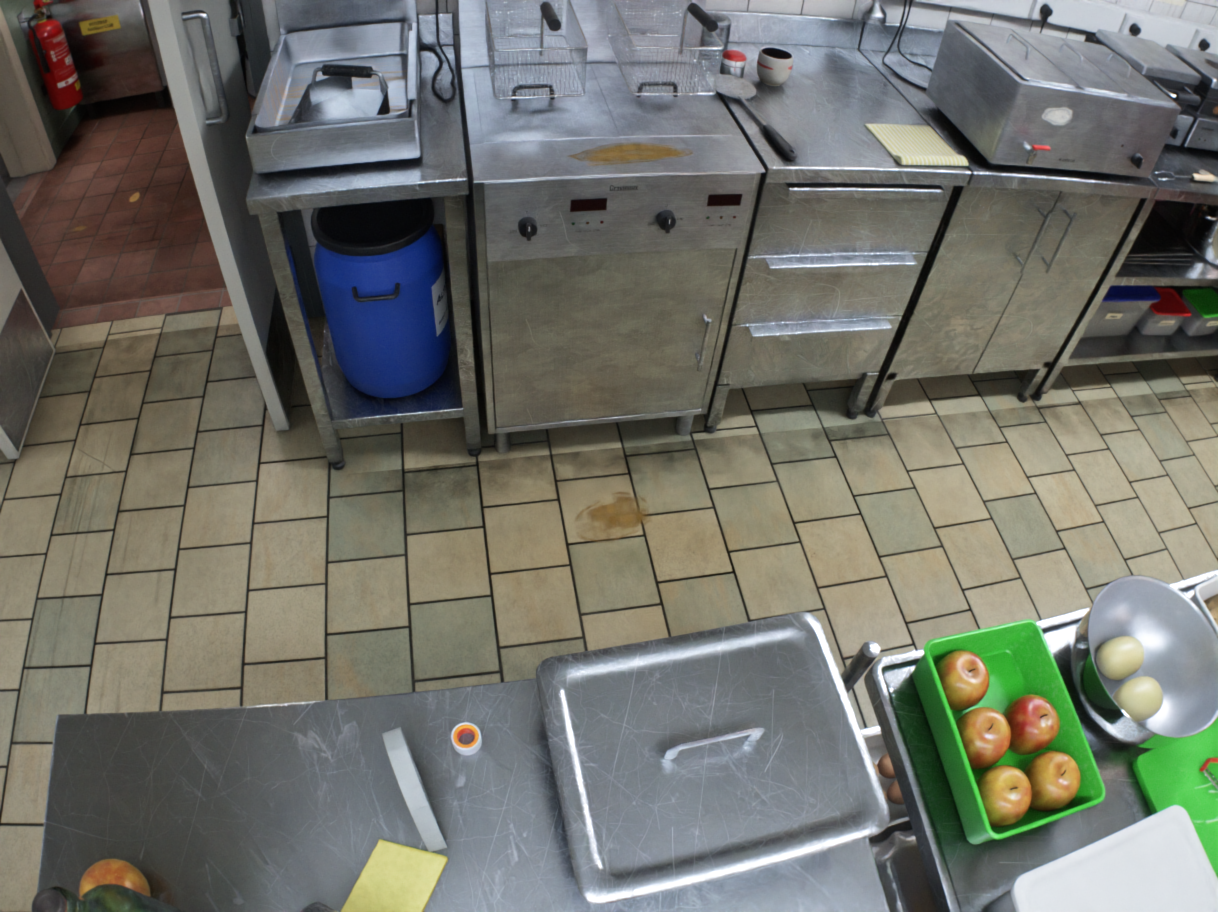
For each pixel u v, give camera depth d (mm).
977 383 2558
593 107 1750
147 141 3303
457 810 832
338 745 869
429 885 771
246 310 1902
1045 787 812
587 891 695
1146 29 2099
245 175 1904
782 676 852
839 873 802
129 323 2518
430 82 1802
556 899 777
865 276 1958
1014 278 2046
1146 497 2284
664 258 1782
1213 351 2508
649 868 715
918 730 925
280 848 785
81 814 775
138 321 2526
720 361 2135
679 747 763
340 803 826
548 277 1769
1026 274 2041
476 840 813
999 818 799
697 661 860
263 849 782
